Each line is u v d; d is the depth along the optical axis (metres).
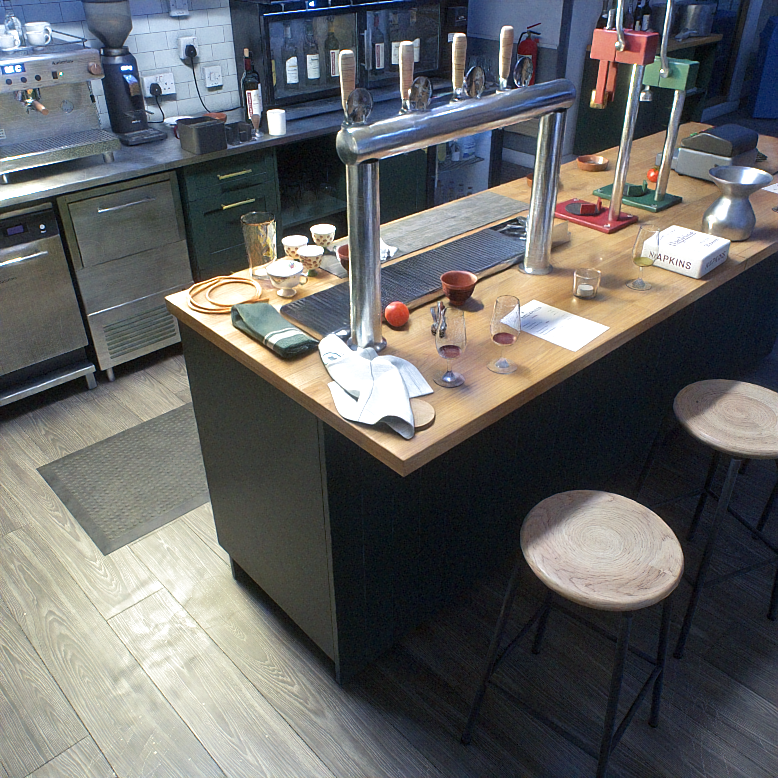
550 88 1.675
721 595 2.240
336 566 1.724
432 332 1.659
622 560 1.457
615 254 2.050
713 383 1.990
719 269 1.962
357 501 1.676
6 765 1.807
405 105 1.569
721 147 2.487
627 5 5.582
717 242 1.958
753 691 1.968
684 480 2.687
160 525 2.502
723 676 2.006
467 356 1.591
